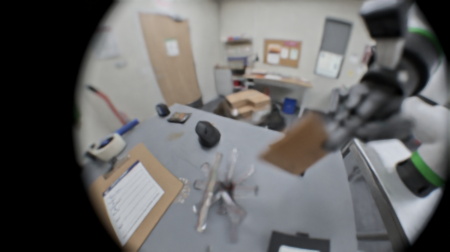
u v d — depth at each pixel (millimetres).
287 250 89
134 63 715
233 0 1429
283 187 193
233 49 2204
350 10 960
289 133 87
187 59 1526
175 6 831
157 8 634
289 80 1761
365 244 359
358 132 88
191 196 152
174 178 171
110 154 137
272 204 163
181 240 84
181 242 81
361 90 99
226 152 261
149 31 712
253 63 2262
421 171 101
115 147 155
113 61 465
